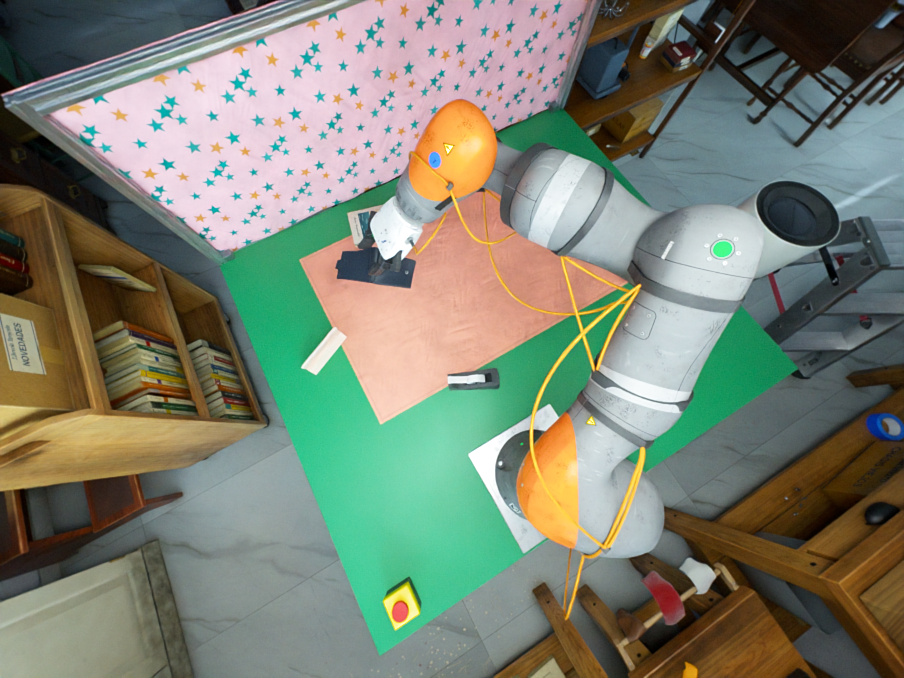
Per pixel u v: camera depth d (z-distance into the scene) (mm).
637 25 1232
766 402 1749
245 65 731
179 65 651
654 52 1734
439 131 490
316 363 992
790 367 1021
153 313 1356
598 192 447
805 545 976
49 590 1119
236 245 1130
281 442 1690
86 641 1143
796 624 1291
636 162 2222
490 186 622
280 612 1476
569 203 453
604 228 472
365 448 950
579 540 502
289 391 999
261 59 735
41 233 1021
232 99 773
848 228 1221
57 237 1005
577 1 1005
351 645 1440
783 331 1447
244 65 730
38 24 2621
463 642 1443
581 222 459
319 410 982
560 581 1510
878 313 1332
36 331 872
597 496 488
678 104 1871
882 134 2287
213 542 1557
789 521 1396
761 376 1012
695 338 411
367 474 930
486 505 906
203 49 654
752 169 2202
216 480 1637
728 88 2420
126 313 1356
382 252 684
